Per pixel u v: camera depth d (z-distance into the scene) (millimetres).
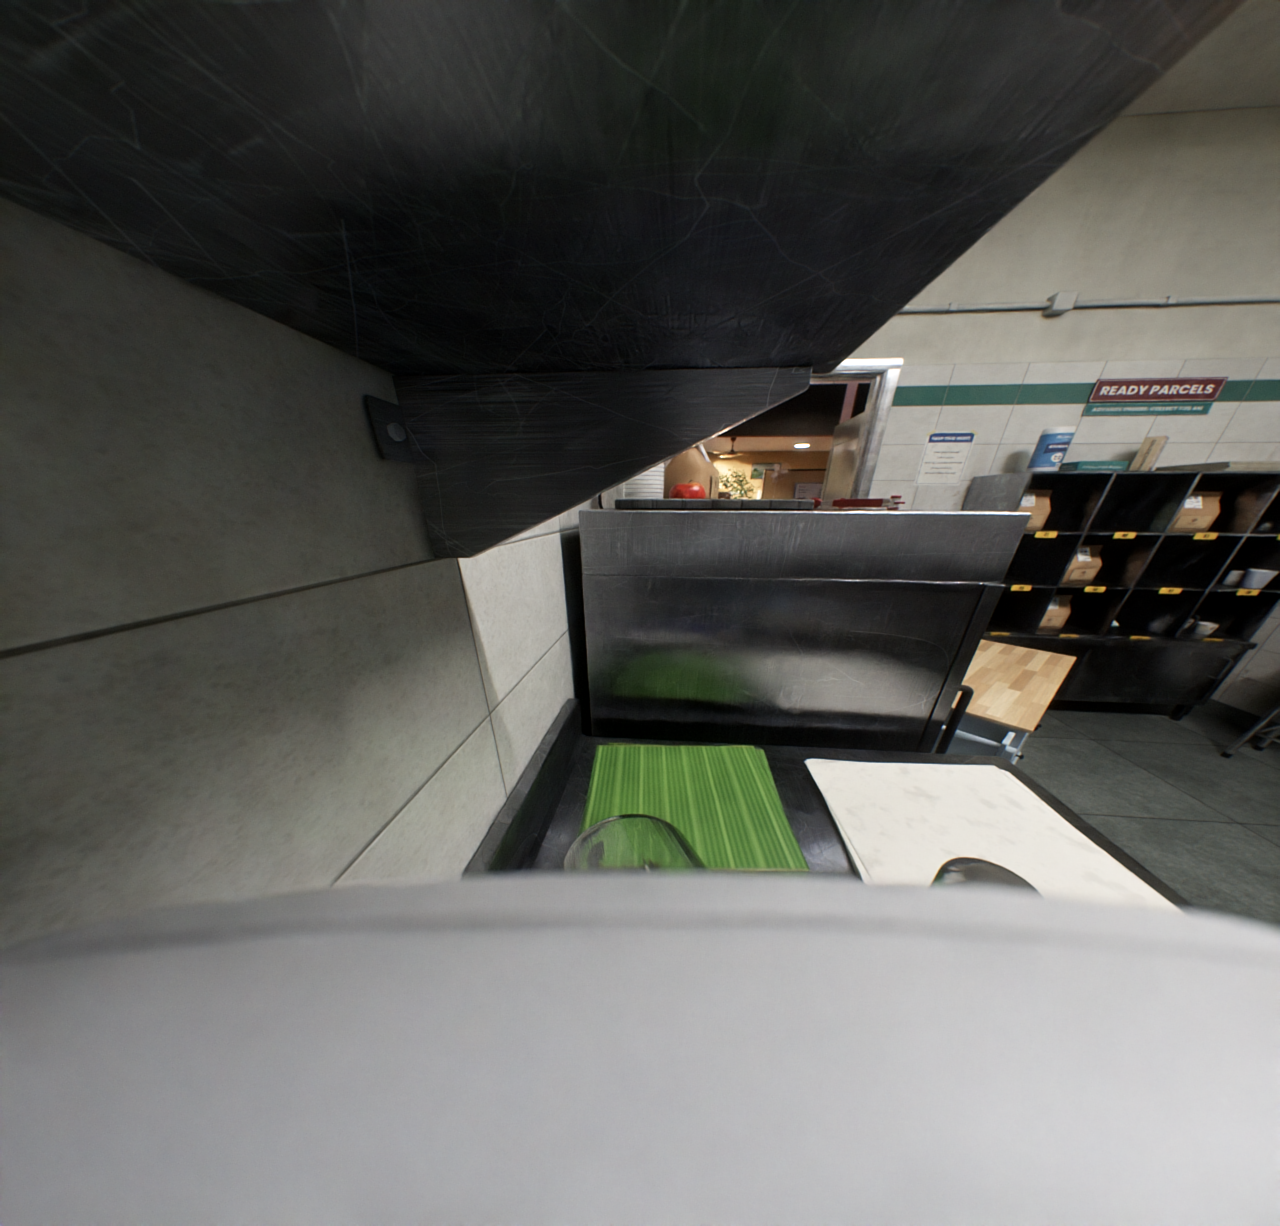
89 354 123
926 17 63
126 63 71
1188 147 1464
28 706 114
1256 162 1467
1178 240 1573
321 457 203
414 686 284
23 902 115
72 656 122
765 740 736
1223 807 1532
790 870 430
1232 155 1464
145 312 135
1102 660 1998
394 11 63
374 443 237
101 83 74
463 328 177
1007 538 545
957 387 1839
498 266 130
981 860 215
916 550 562
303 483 194
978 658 1510
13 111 79
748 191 99
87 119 81
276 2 62
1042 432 1748
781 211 105
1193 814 1496
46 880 119
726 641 651
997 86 74
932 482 2021
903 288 142
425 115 80
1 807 111
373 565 241
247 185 98
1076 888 426
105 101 77
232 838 170
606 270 132
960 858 218
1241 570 1931
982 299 1699
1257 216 1527
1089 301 1651
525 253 124
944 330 1755
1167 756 1844
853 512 547
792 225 111
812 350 200
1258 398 1769
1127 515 1864
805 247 120
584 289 144
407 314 164
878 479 2039
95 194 101
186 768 153
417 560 281
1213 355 1720
